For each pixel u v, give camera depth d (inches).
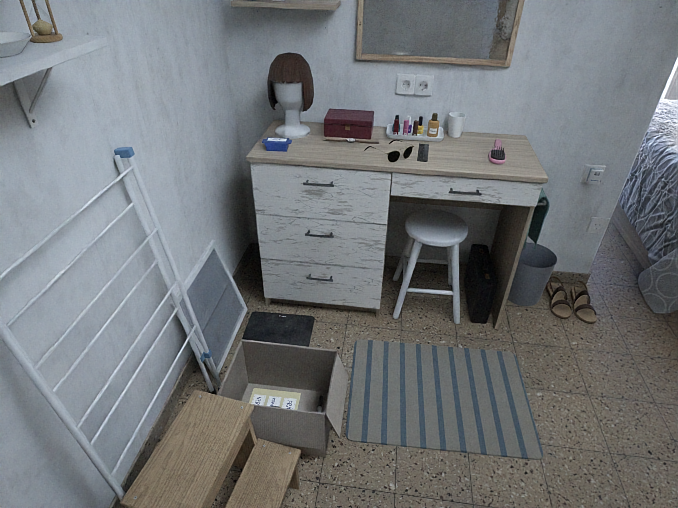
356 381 72.80
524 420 67.50
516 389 72.05
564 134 77.73
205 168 72.98
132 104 51.48
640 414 69.00
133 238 54.16
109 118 47.62
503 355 77.78
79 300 45.51
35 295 39.68
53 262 41.47
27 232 38.17
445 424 66.76
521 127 78.02
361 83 77.40
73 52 32.08
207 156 73.33
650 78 71.12
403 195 69.54
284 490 51.38
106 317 50.25
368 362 76.05
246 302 88.12
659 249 90.64
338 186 70.15
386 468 61.45
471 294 85.41
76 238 44.24
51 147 39.97
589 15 67.46
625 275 97.02
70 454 46.28
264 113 82.69
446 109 77.98
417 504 57.67
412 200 86.87
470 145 74.11
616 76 71.60
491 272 81.82
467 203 85.70
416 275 95.86
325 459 62.35
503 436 65.29
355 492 58.77
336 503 57.61
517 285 86.36
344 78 77.30
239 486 51.67
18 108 36.14
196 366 75.14
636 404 70.46
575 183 82.39
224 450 48.02
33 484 41.50
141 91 53.03
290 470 53.28
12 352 34.81
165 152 59.84
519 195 67.02
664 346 80.47
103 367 50.53
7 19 34.41
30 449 40.74
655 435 66.15
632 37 68.32
